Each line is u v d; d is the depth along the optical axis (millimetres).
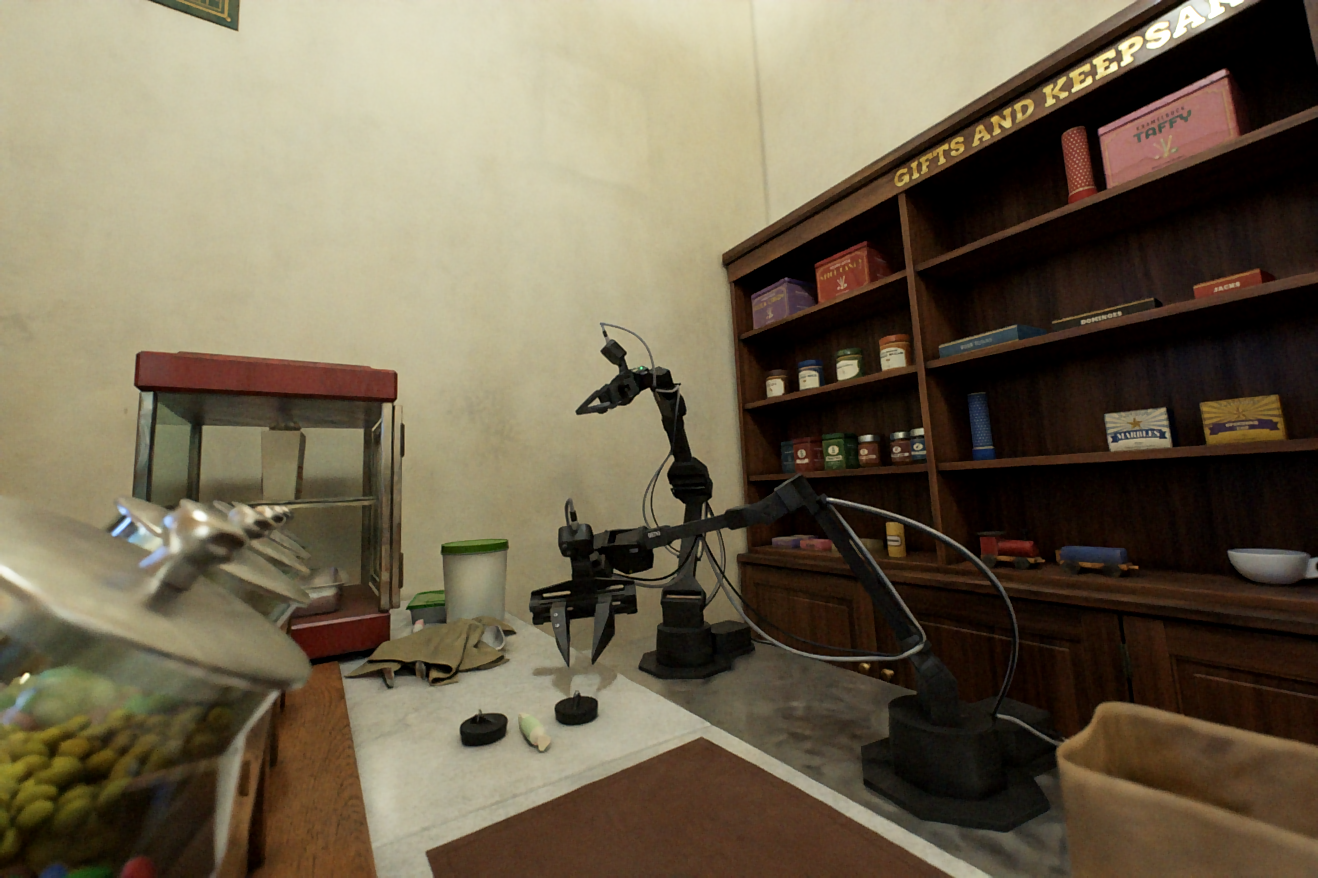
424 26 1583
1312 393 1028
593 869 355
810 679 1052
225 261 1246
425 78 1565
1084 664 1089
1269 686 883
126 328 1136
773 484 2086
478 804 438
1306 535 1029
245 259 1267
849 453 1748
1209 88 1022
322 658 873
